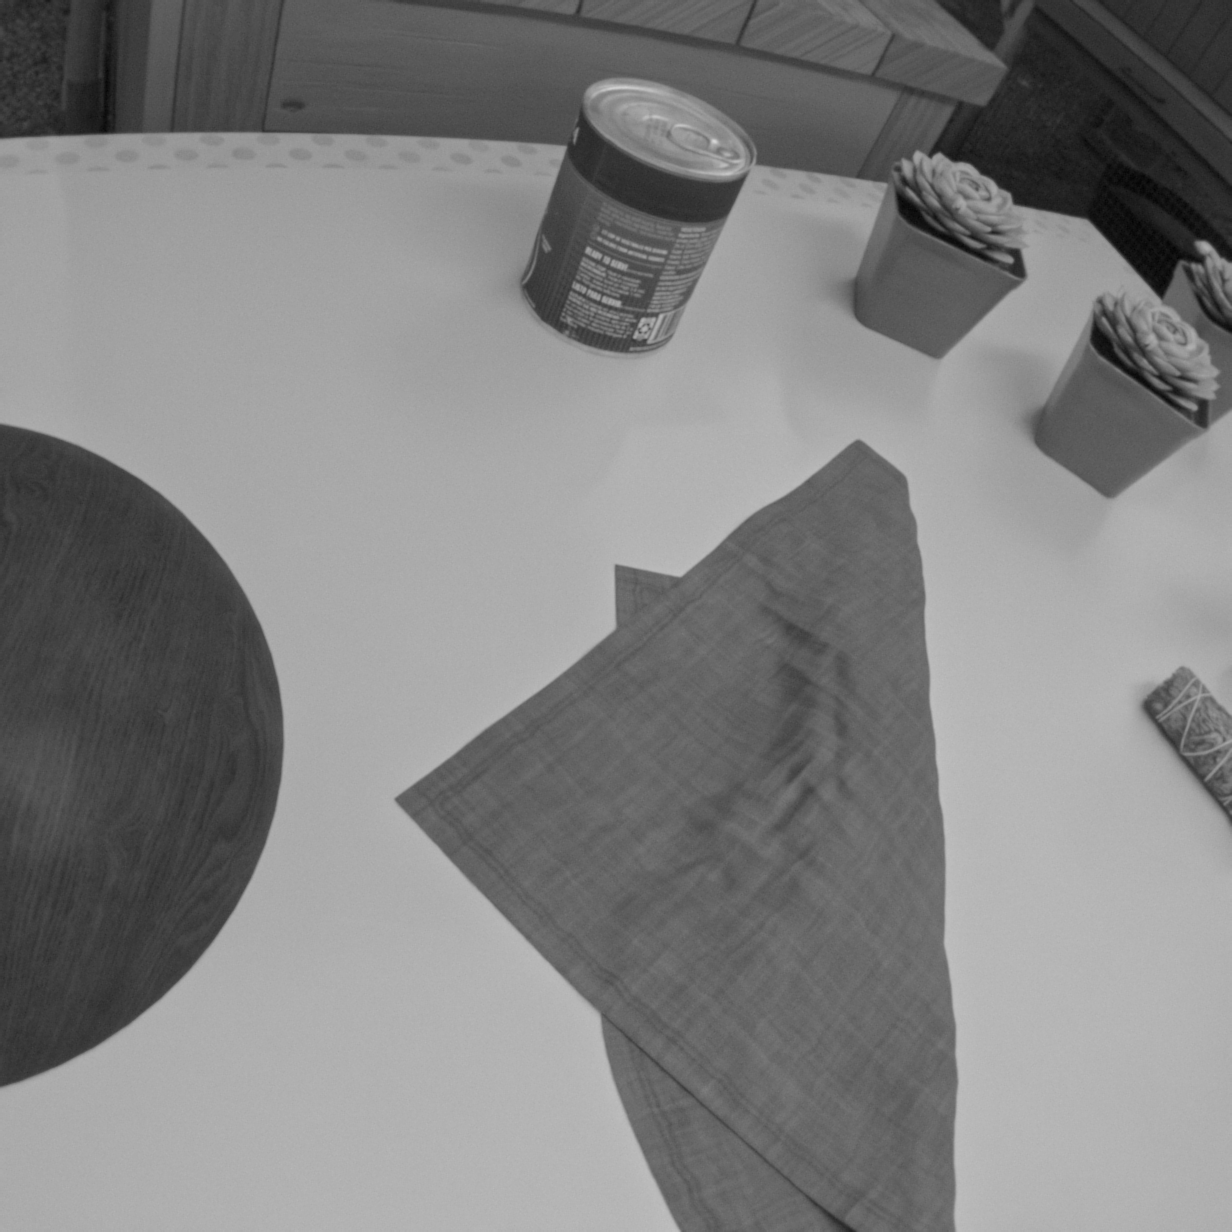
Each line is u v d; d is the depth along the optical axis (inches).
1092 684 20.49
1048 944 16.41
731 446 21.03
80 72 38.71
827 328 24.86
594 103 18.89
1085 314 30.75
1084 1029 15.65
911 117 31.65
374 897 13.53
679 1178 12.51
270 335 18.88
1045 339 28.64
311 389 18.39
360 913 13.35
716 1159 12.79
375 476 17.68
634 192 18.54
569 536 18.25
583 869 14.65
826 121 30.93
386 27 24.27
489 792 14.90
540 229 20.78
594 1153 12.45
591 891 14.49
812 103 30.20
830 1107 13.59
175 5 21.83
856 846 15.01
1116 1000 16.17
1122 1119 14.87
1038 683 19.95
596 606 17.54
